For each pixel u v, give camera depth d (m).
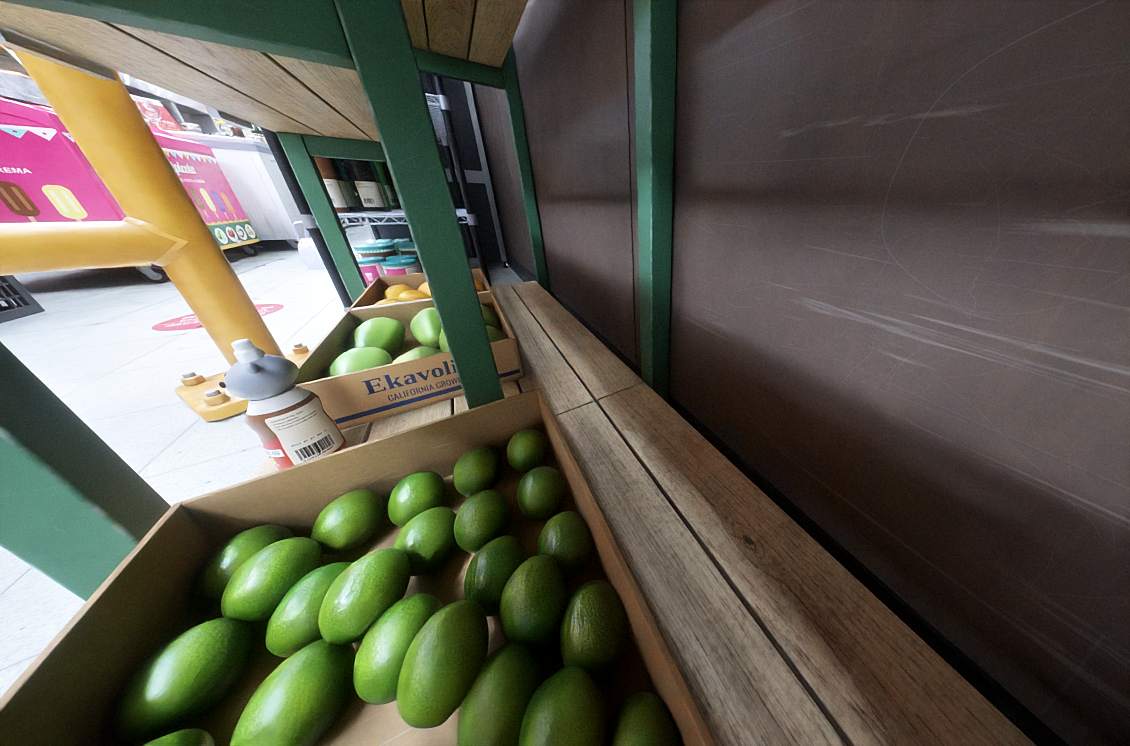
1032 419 0.184
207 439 0.566
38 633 0.314
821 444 0.314
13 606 0.334
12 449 0.188
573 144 0.685
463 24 0.678
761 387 0.367
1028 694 0.216
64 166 1.273
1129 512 0.162
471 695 0.166
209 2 0.181
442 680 0.162
